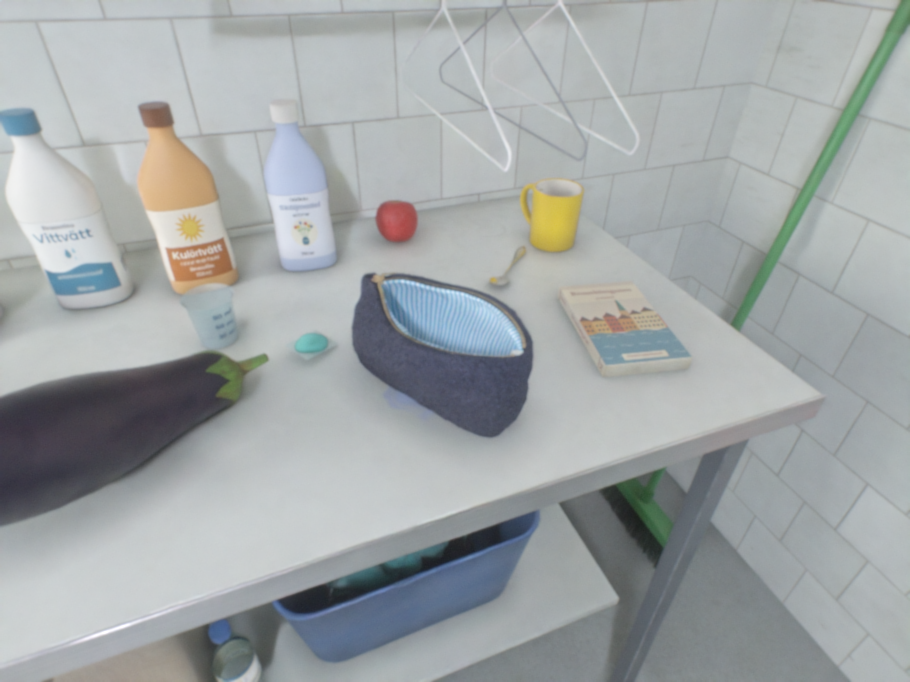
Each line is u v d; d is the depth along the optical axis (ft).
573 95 3.368
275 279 2.736
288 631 3.589
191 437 1.914
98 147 2.632
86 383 1.612
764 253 3.987
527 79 3.206
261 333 2.387
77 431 1.507
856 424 3.620
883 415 3.446
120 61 2.480
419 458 1.855
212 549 1.583
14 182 2.168
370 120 3.013
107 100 2.542
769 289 4.011
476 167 3.402
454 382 1.750
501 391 1.747
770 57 3.640
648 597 3.214
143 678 2.779
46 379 2.136
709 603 4.532
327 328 2.423
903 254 3.149
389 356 1.869
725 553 4.887
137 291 2.631
